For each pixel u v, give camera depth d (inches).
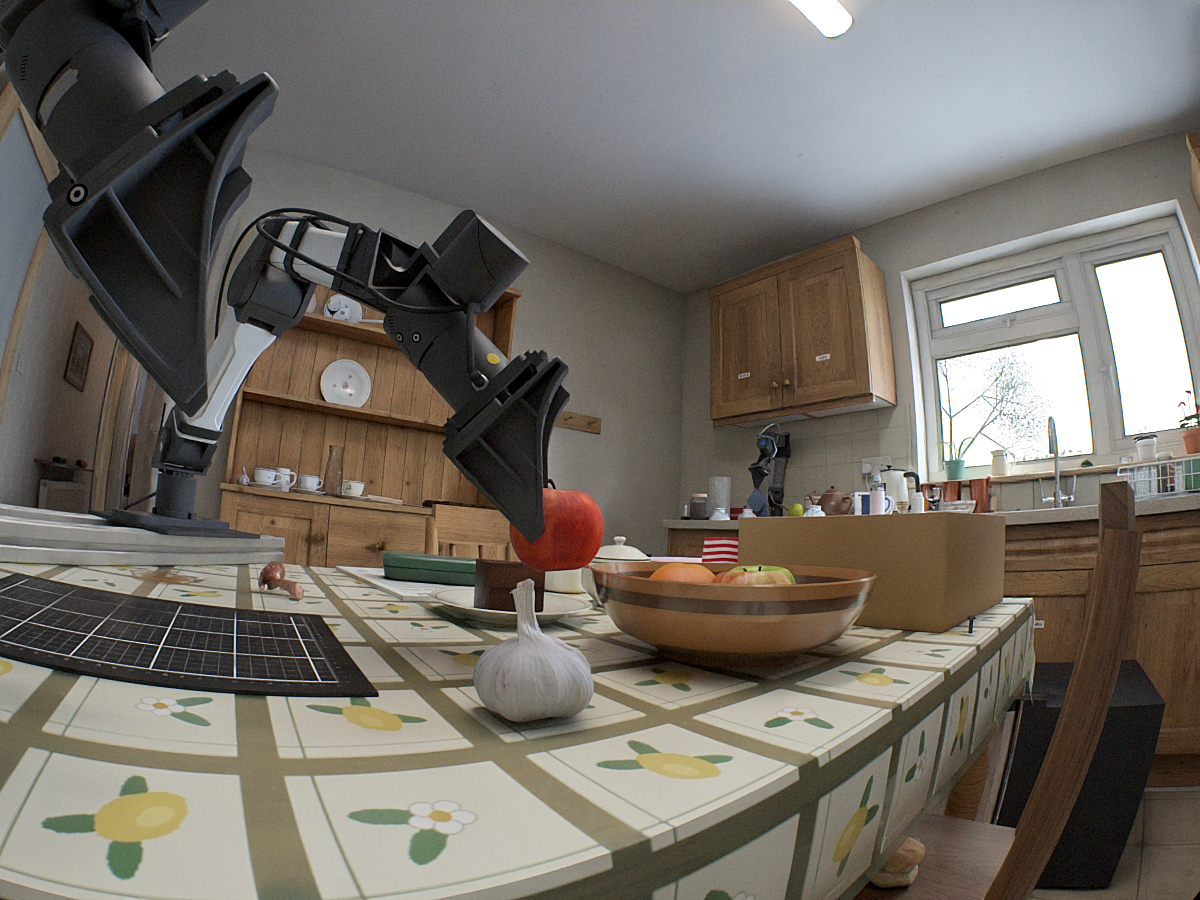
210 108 5.37
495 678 9.50
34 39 3.62
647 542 125.27
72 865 2.09
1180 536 33.90
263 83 5.94
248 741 6.64
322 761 6.72
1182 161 43.70
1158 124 44.56
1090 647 7.79
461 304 15.39
